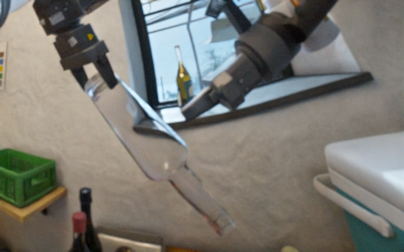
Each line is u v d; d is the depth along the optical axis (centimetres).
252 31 18.2
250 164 26.8
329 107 19.2
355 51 18.5
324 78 24.5
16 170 65.0
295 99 25.7
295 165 19.3
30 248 43.6
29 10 108.9
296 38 12.7
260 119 30.9
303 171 17.4
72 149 61.6
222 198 26.3
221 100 18.1
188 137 42.1
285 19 14.6
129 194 41.9
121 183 45.6
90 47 29.2
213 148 35.8
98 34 78.1
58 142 66.0
